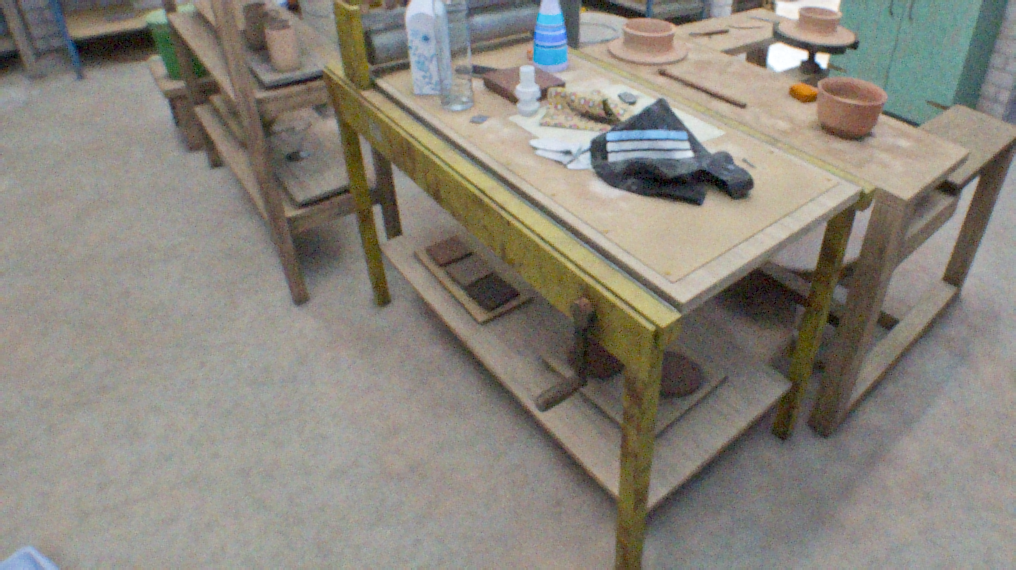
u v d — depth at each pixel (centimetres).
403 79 154.5
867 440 170.7
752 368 162.2
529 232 107.0
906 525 148.7
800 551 141.8
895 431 173.8
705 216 111.8
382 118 140.0
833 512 151.1
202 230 225.9
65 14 358.8
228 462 147.0
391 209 209.4
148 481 139.6
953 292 219.1
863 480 159.5
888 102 358.0
